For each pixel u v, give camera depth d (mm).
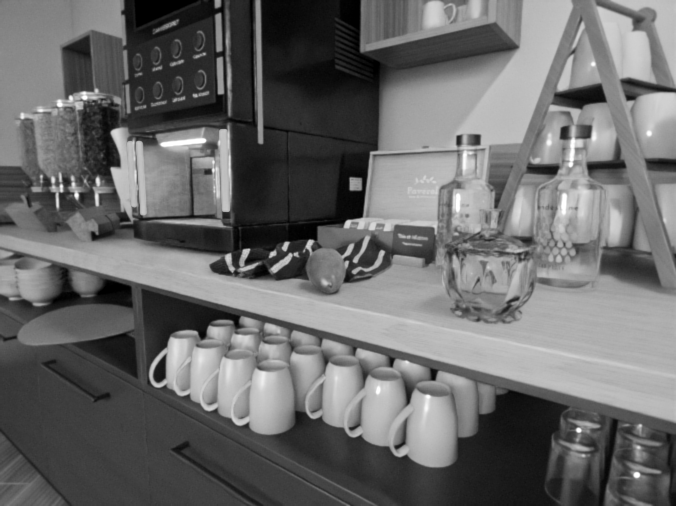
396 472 620
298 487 643
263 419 713
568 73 992
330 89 1065
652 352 378
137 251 974
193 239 930
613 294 591
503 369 412
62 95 2451
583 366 370
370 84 1204
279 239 969
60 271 1511
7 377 1523
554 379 385
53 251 1071
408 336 473
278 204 956
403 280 676
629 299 564
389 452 667
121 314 1380
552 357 384
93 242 1134
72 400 1164
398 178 1107
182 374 868
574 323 460
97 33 1950
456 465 636
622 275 725
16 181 2297
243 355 792
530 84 1043
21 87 2291
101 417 1058
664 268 633
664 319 476
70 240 1175
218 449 761
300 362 786
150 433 911
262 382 712
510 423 752
